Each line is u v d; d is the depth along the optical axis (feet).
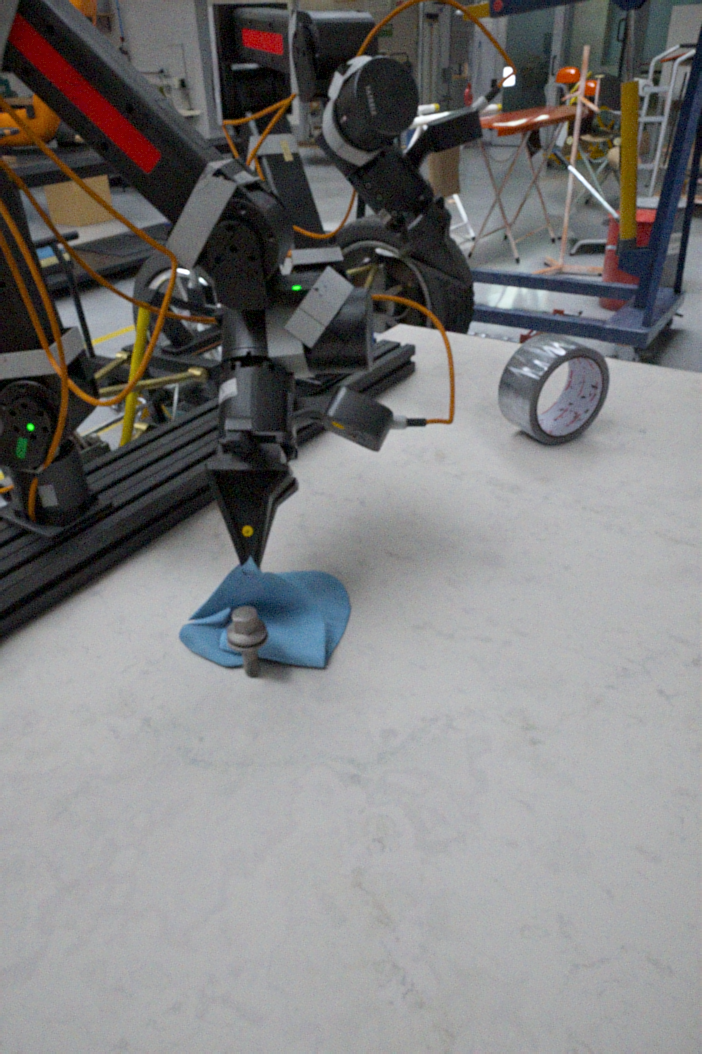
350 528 2.367
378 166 2.307
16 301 1.810
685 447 2.766
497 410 3.103
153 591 2.119
